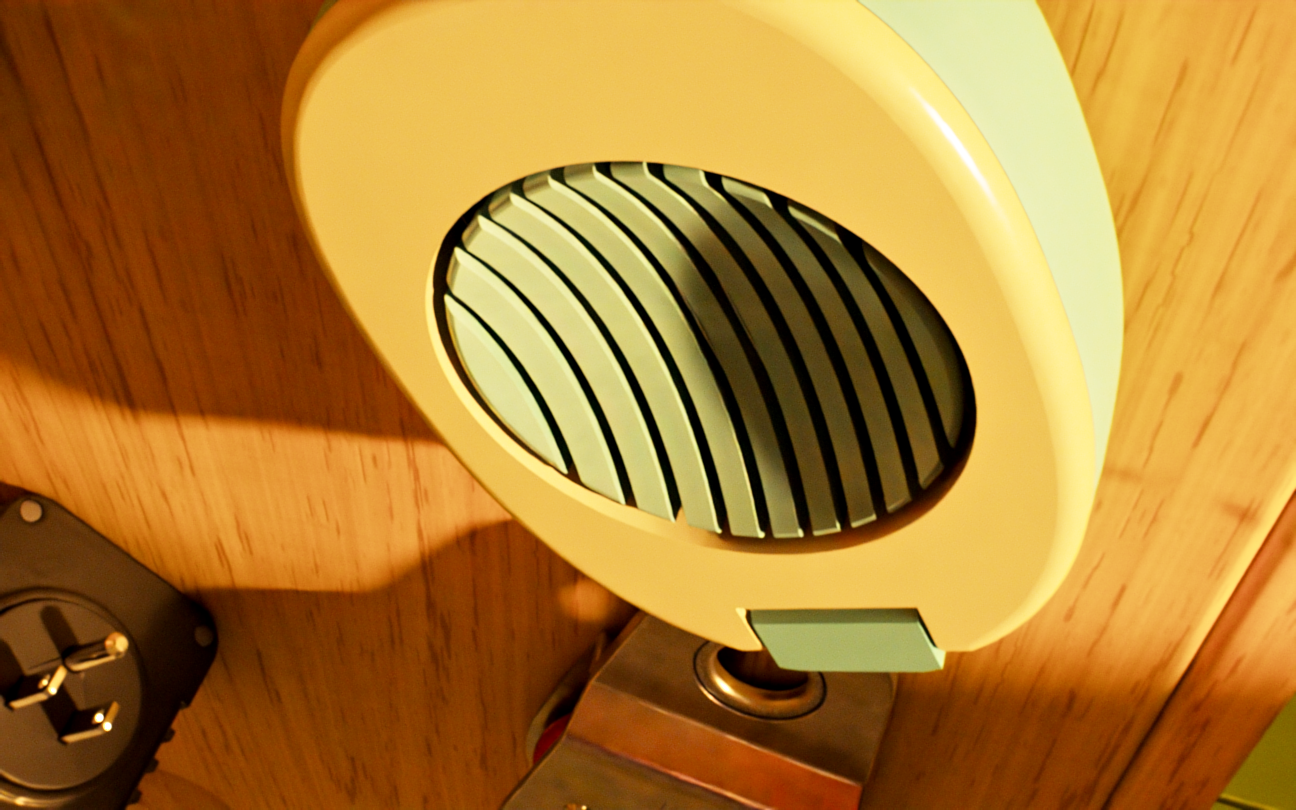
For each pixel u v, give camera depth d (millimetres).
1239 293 196
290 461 290
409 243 177
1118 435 221
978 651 272
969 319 161
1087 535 240
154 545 331
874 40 141
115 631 326
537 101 156
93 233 255
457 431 202
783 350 186
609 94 152
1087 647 262
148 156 236
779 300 180
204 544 324
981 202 150
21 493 331
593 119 155
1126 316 204
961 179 148
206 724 396
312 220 179
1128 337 206
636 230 175
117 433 301
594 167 162
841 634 212
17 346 287
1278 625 244
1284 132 176
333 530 305
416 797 393
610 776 290
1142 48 173
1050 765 293
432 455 275
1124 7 170
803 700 276
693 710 286
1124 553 240
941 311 161
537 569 294
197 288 258
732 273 179
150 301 265
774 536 205
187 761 419
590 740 286
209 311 262
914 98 143
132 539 332
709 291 183
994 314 159
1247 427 213
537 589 299
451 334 190
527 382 199
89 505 326
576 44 149
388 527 298
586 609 299
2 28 224
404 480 284
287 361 266
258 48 213
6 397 302
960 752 299
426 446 273
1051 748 289
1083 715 277
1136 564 241
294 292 251
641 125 154
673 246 177
